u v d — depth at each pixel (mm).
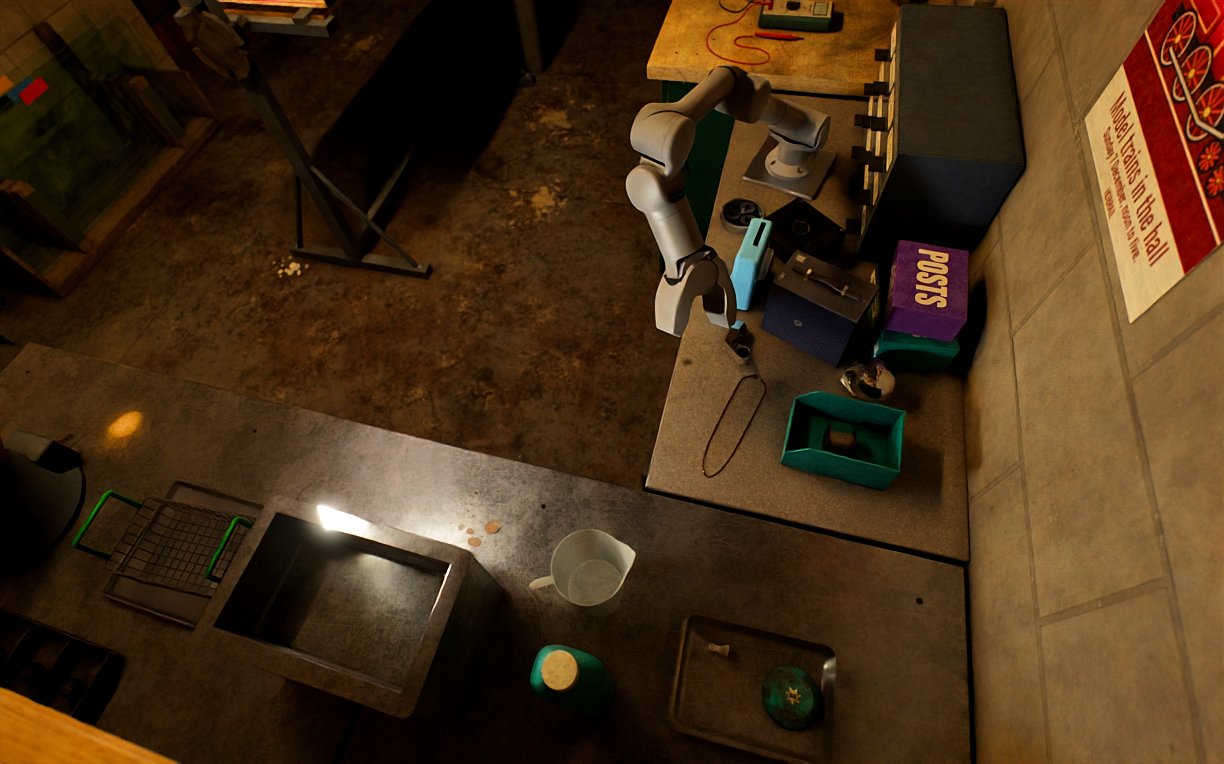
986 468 867
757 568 880
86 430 1124
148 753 386
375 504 990
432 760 788
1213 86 556
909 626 820
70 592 957
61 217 2497
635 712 796
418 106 3069
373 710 826
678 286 894
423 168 2796
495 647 854
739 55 1506
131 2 2967
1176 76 612
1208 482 480
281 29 1741
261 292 2467
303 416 1096
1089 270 704
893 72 1128
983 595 803
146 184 2852
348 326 2325
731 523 920
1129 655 527
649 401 2026
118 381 1181
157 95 2788
